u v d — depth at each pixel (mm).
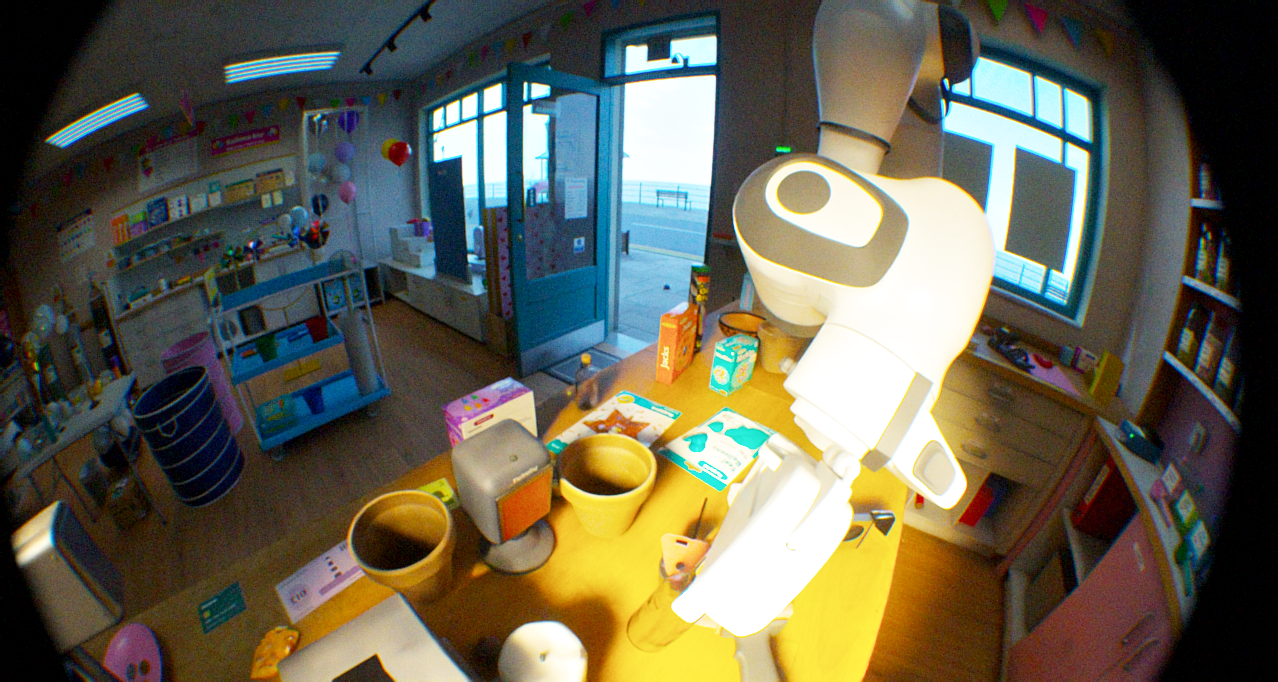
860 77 219
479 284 3082
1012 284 1260
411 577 280
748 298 1208
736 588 133
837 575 373
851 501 482
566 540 438
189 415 1121
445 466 540
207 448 1231
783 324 308
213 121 2000
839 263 180
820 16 211
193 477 1139
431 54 3029
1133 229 520
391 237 4132
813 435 611
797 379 205
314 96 2917
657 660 301
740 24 1561
